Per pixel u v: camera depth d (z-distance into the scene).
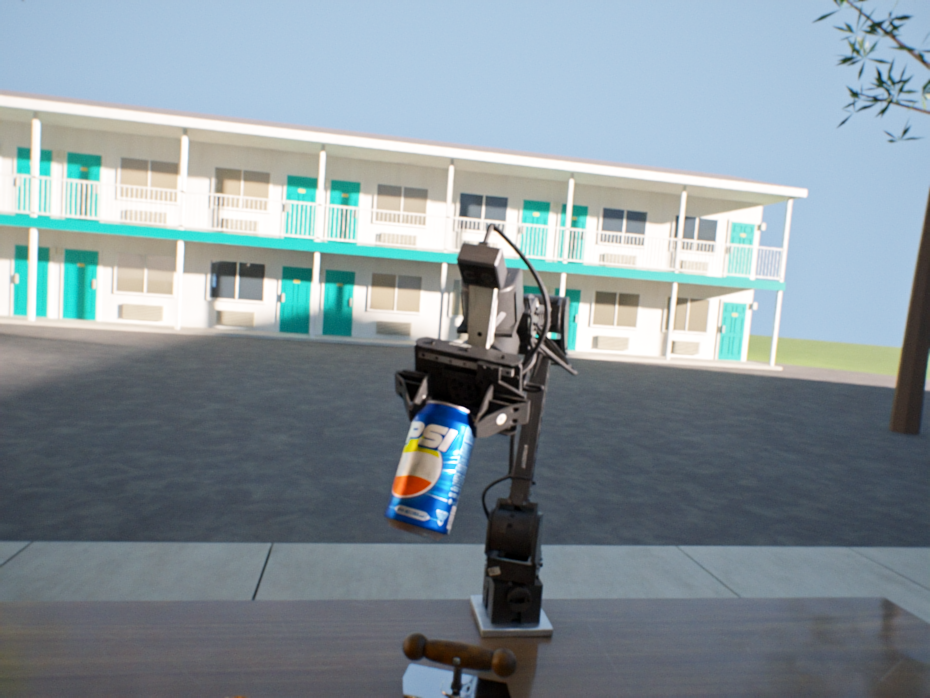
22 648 0.898
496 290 0.643
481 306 0.648
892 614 1.213
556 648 1.003
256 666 0.897
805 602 1.237
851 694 0.937
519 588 1.027
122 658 0.892
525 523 1.017
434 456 0.571
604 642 1.032
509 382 0.629
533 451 1.100
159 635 0.956
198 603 1.060
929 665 1.035
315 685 0.864
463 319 0.698
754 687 0.936
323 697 0.839
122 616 1.002
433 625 1.045
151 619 0.999
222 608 1.049
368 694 0.853
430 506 0.559
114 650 0.910
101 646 0.917
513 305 0.675
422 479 0.565
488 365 0.615
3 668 0.850
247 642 0.955
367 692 0.857
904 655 1.062
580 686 0.906
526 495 1.060
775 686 0.943
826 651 1.056
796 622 1.151
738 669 0.981
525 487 1.068
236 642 0.953
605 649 1.011
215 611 1.038
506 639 1.019
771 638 1.086
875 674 0.996
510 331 0.670
